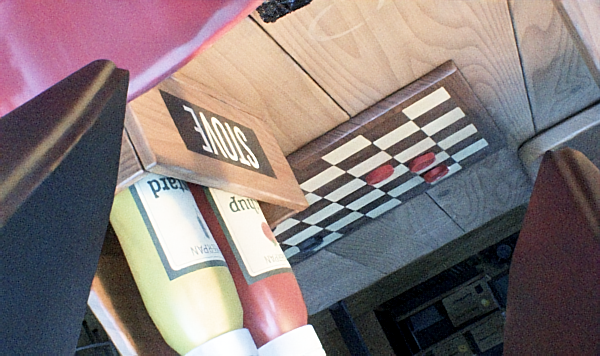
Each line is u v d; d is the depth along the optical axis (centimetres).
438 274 782.5
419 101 88.5
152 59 27.4
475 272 841.9
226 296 56.0
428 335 888.0
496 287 891.3
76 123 6.4
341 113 85.7
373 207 117.9
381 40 74.7
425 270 733.7
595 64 50.5
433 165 112.6
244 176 64.0
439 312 853.1
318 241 117.3
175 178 58.3
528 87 106.2
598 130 130.2
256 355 56.0
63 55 28.0
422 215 142.6
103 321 55.3
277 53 68.1
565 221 7.0
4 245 5.2
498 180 145.0
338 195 105.2
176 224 56.3
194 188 67.3
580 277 6.5
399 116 89.8
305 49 69.7
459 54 85.9
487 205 159.6
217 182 59.4
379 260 159.8
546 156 7.8
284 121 81.0
